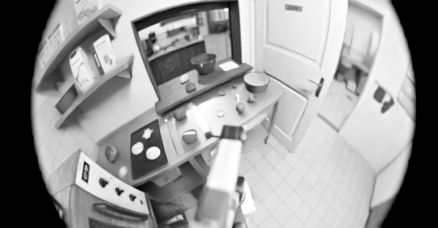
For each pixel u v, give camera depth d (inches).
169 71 117.46
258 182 48.22
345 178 33.67
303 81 36.31
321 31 22.49
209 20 311.65
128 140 30.39
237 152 11.29
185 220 32.81
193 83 40.54
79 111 18.46
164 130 32.78
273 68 47.16
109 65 18.52
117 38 20.81
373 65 21.86
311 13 22.22
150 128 33.54
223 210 6.63
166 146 28.64
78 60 10.83
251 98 36.11
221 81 43.95
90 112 22.57
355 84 75.84
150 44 106.35
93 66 18.74
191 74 50.03
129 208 11.87
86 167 7.18
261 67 53.42
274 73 47.87
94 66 19.01
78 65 11.23
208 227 5.40
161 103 37.42
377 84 21.56
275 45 41.21
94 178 7.89
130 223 9.30
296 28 29.63
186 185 42.17
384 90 17.22
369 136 30.41
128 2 17.39
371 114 28.44
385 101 17.30
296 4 24.66
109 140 30.29
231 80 48.62
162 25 103.32
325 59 25.27
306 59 32.01
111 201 8.82
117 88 27.36
